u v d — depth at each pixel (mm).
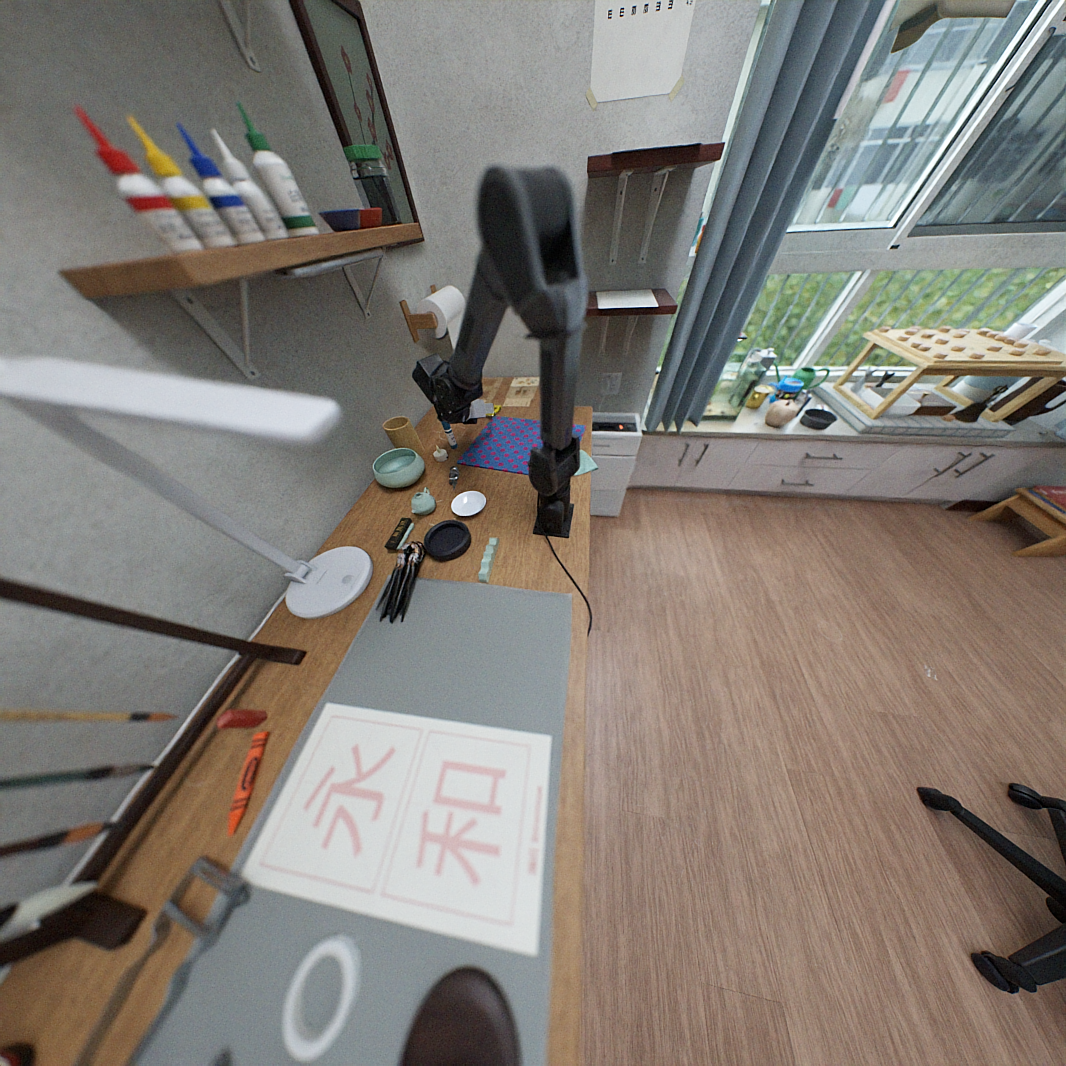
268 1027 215
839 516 1451
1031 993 583
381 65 601
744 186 661
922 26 560
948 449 1173
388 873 265
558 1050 205
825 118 575
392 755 323
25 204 233
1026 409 1092
